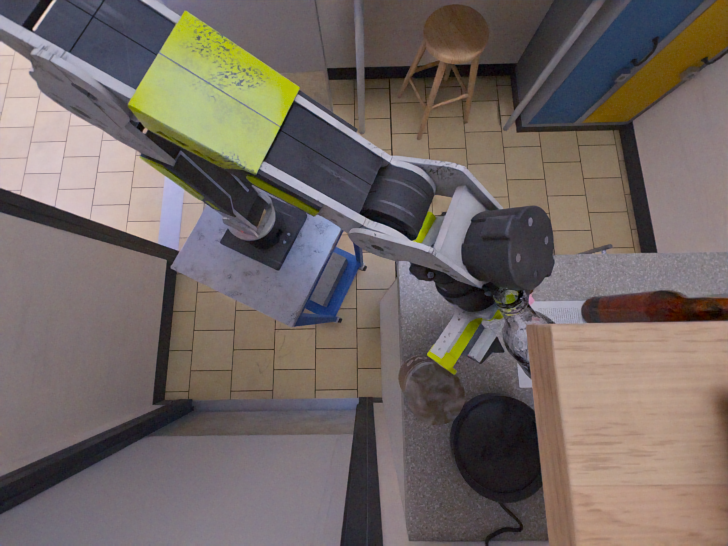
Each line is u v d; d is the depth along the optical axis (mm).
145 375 1274
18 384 811
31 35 138
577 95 1320
